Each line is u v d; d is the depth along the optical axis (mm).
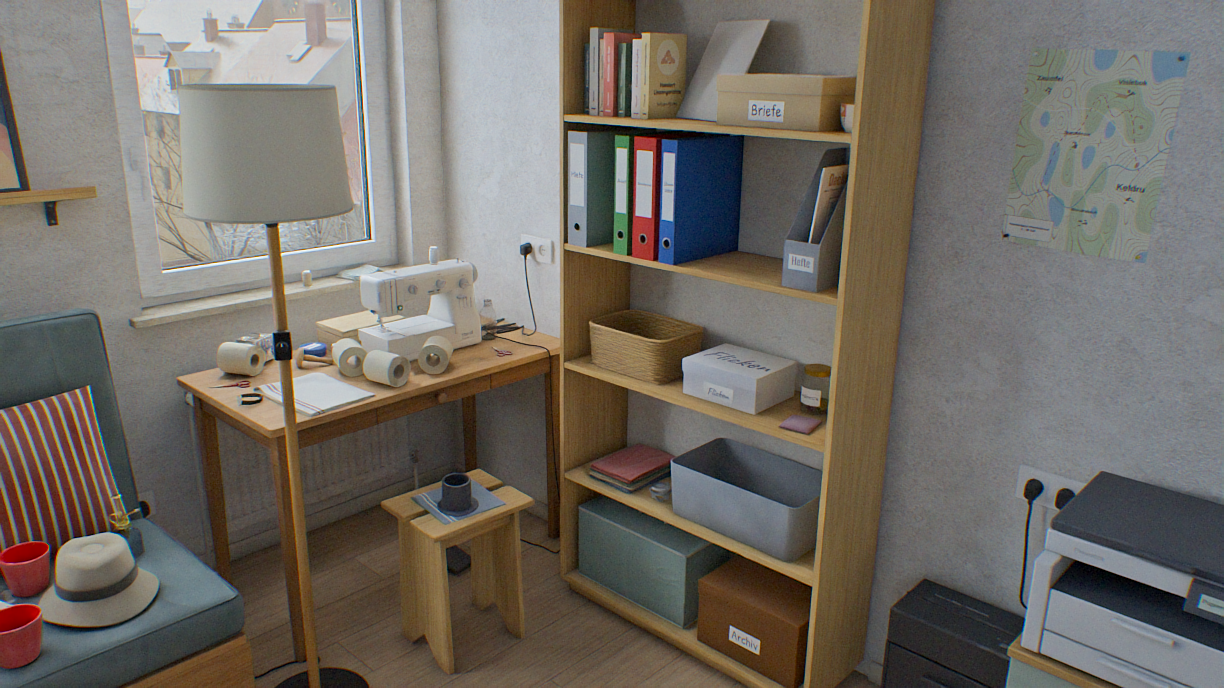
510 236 3300
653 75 2390
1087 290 2009
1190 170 1832
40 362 2425
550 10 2941
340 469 3313
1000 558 2272
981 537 2296
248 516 3077
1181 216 1859
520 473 3544
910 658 2245
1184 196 1848
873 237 2105
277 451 2436
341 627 2804
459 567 3100
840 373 2125
